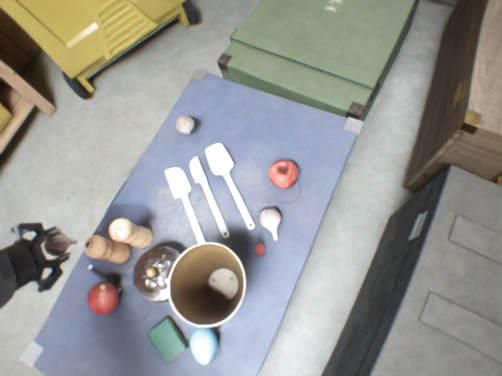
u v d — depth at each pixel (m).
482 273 0.673
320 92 1.002
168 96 1.730
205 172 0.839
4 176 1.686
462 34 1.072
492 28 0.864
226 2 1.947
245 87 0.927
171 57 1.835
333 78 1.015
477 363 0.614
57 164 1.660
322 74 1.027
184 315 0.573
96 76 1.861
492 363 0.612
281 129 0.858
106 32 1.525
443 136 0.930
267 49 1.083
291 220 0.759
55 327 0.734
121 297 0.744
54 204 1.570
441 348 0.630
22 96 1.681
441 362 0.621
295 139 0.841
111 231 0.675
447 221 0.729
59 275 0.588
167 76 1.784
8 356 1.314
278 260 0.728
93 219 1.509
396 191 1.367
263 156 0.834
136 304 0.734
